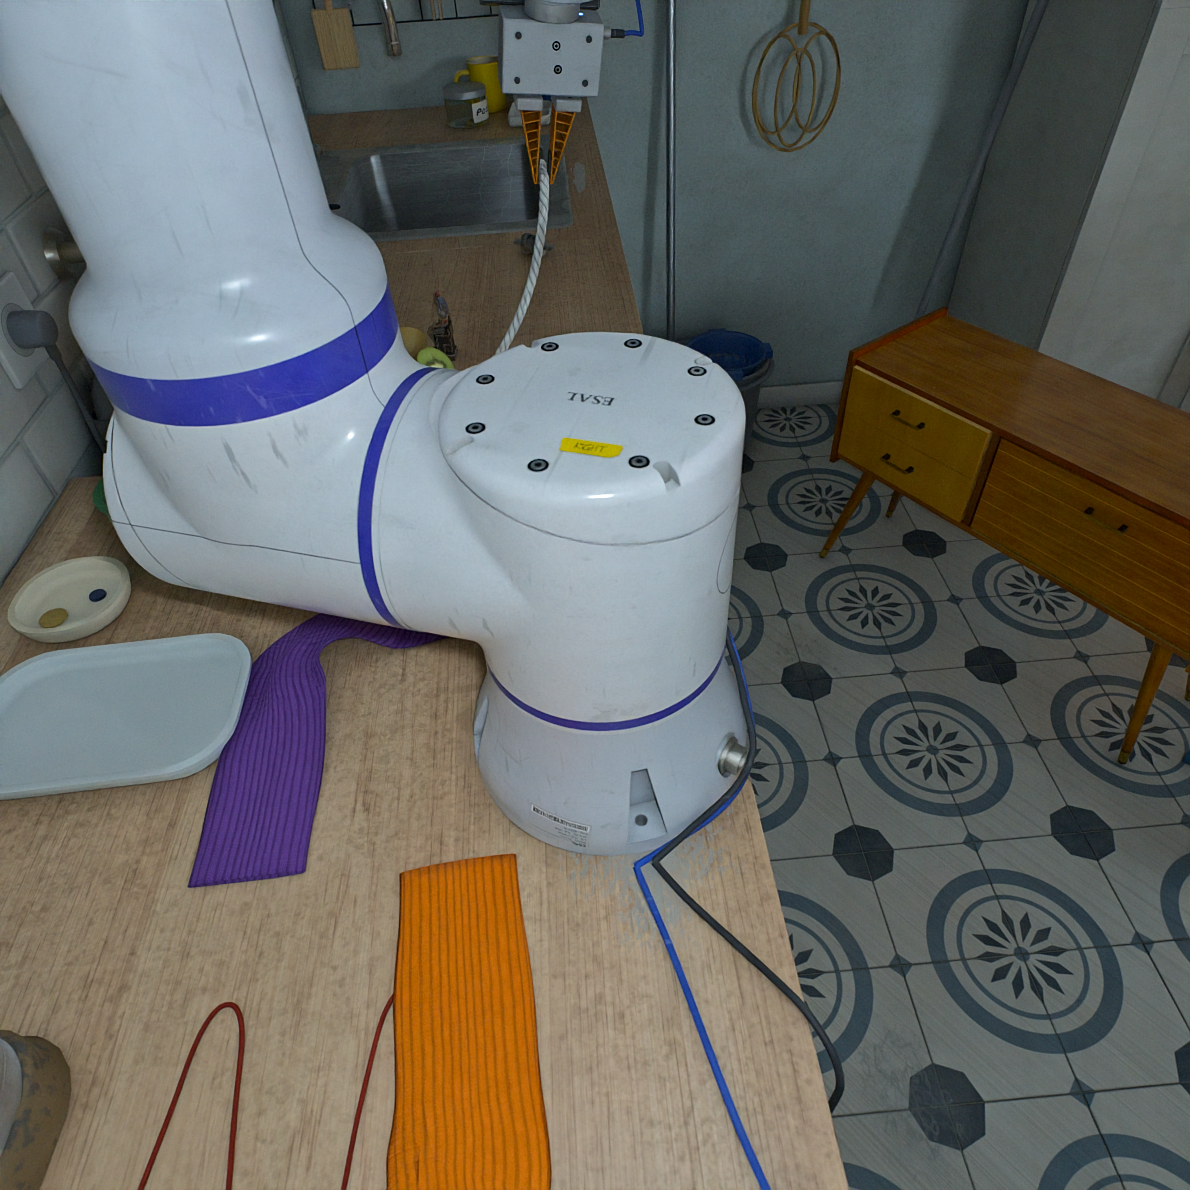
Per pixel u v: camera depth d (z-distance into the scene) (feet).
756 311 7.703
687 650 1.505
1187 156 5.460
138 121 1.057
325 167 5.254
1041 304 6.257
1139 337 6.379
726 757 1.787
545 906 1.719
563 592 1.333
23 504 2.656
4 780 1.994
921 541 6.854
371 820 1.883
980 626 6.150
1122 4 5.133
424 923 1.690
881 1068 4.093
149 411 1.304
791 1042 1.512
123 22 0.989
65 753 2.042
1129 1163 3.770
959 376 5.277
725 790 1.837
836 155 6.799
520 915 1.700
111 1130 1.463
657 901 1.713
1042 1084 4.011
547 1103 1.461
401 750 2.018
